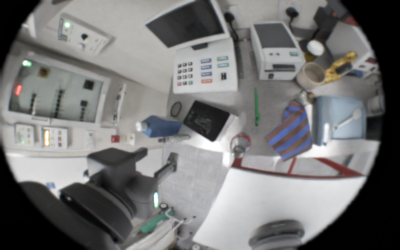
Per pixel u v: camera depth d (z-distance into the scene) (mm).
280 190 174
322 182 110
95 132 748
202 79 374
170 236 682
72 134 558
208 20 228
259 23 213
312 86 183
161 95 1527
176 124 384
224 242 156
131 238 574
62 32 200
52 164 339
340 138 122
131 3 204
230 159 1091
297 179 161
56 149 408
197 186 1182
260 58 210
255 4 183
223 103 355
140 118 1221
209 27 253
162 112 1556
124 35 379
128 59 621
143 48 506
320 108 180
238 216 197
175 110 445
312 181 131
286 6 137
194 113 369
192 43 336
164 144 1570
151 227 734
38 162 233
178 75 423
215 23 234
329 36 136
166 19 237
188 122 376
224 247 139
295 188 153
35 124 284
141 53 557
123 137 1010
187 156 1357
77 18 184
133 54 563
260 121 286
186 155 1367
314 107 202
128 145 1055
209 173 1161
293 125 224
